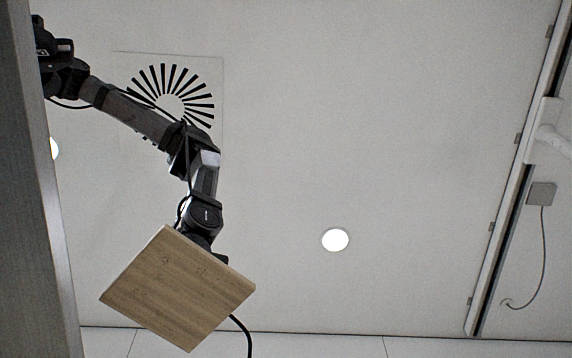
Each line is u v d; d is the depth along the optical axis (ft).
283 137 8.972
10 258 1.792
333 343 10.866
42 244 1.770
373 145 9.101
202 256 1.833
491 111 8.876
